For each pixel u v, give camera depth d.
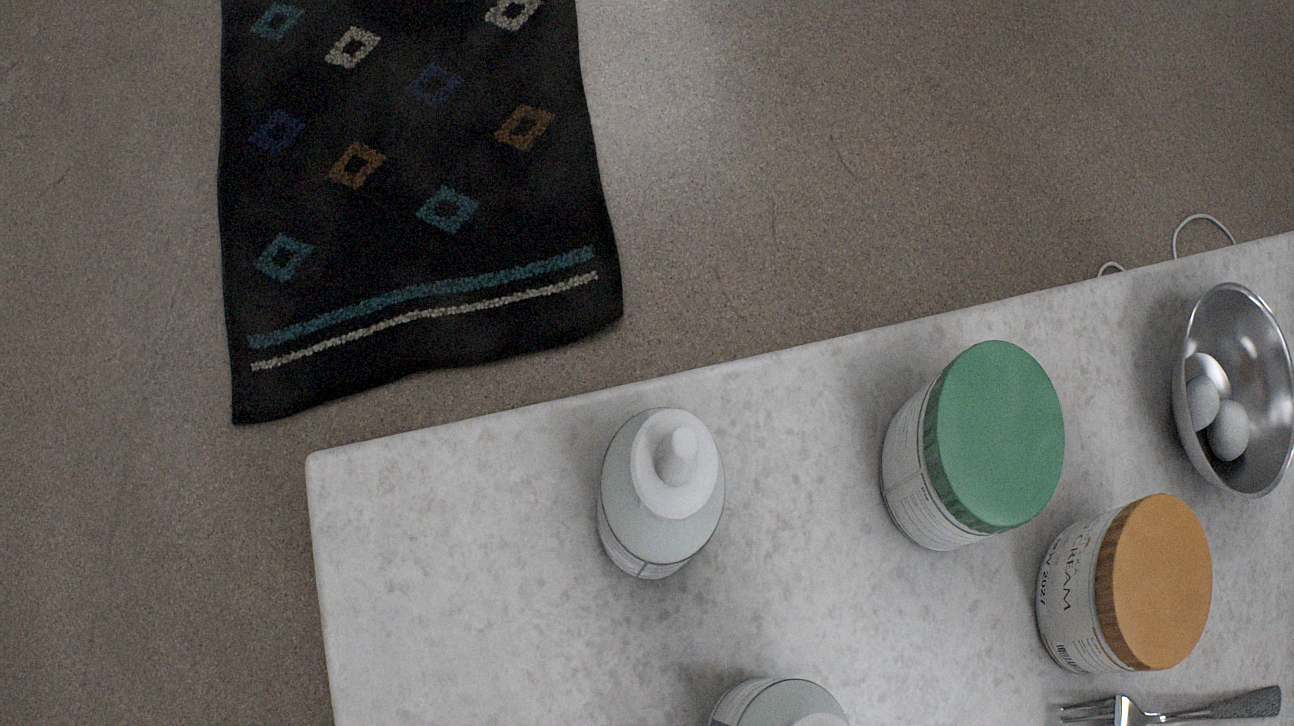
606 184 1.379
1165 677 0.473
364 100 1.383
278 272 1.316
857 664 0.468
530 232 1.350
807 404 0.496
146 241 1.321
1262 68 1.536
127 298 1.300
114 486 1.239
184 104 1.373
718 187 1.388
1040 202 1.420
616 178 1.382
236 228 1.326
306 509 1.253
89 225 1.321
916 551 0.482
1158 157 1.460
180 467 1.253
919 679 0.468
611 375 1.319
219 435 1.267
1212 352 0.513
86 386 1.267
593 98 1.408
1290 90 1.533
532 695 0.457
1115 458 0.500
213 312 1.304
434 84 1.395
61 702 1.162
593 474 0.482
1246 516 0.497
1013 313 0.515
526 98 1.394
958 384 0.411
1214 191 1.457
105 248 1.315
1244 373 0.503
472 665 0.458
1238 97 1.511
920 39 1.469
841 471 0.489
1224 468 0.494
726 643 0.467
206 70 1.388
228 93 1.372
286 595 1.226
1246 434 0.479
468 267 1.335
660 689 0.461
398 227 1.343
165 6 1.411
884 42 1.462
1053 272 1.395
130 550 1.221
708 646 0.467
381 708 0.450
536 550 0.472
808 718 0.335
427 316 1.314
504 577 0.468
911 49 1.463
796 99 1.428
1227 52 1.533
